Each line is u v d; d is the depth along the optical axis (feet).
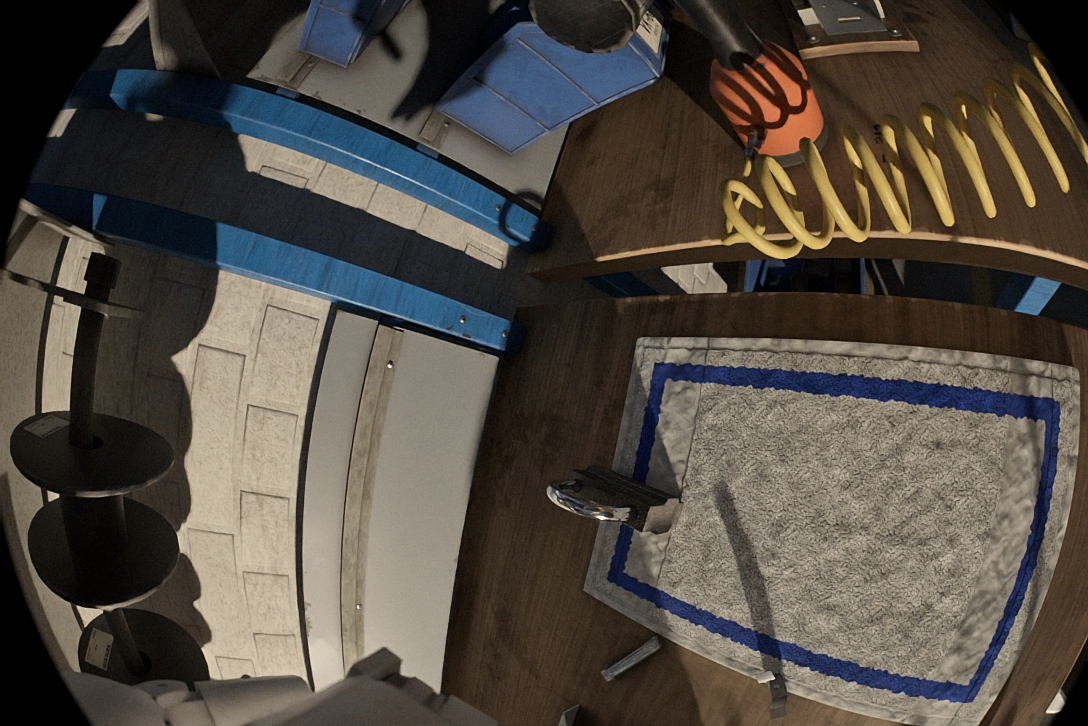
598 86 0.832
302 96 0.728
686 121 1.057
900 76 0.443
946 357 0.444
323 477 0.989
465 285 1.532
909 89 0.434
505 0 1.042
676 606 0.777
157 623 0.382
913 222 0.507
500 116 1.039
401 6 0.726
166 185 0.540
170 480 0.728
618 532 0.956
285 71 0.584
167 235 0.509
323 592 0.983
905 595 0.413
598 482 0.856
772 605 0.615
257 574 0.980
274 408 1.045
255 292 0.928
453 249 1.466
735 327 0.838
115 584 0.188
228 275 0.839
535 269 1.544
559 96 0.904
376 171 0.991
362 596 1.086
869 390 0.569
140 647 0.251
